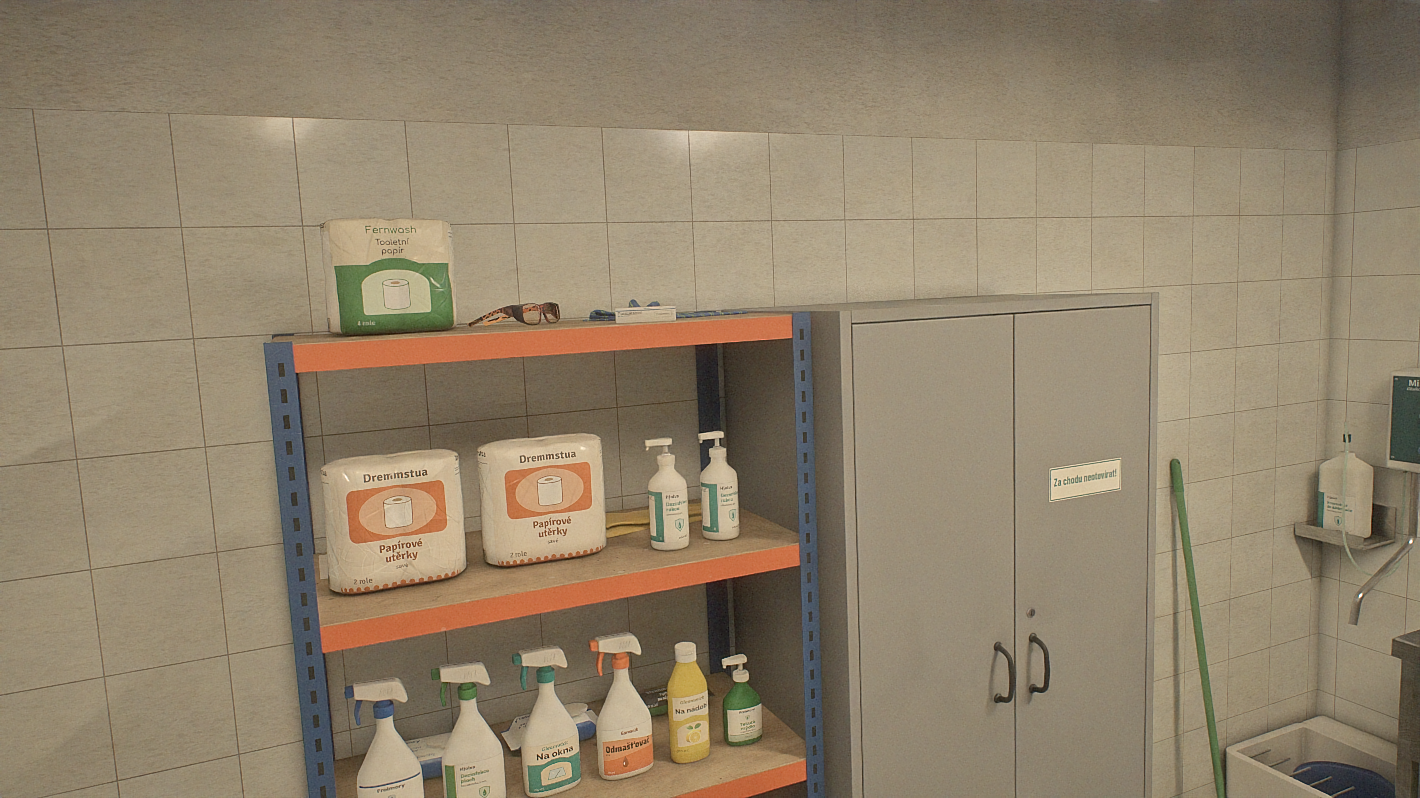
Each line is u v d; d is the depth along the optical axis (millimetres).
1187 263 2669
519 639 1950
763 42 2056
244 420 1697
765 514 1954
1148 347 1934
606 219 1945
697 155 2016
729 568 1632
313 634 1354
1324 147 2870
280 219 1692
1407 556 2809
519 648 1952
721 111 2030
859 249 2208
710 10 1998
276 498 1732
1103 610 1950
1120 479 1933
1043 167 2417
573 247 1921
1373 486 2882
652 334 1532
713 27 2004
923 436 1715
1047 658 1837
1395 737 2887
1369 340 2855
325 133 1710
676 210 2008
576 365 1947
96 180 1571
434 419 1837
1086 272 2512
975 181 2331
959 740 1819
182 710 1699
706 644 2135
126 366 1613
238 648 1728
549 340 1462
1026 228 2412
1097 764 1985
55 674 1612
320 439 1754
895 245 2249
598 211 1936
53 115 1538
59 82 1538
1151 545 1992
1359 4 2797
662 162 1984
